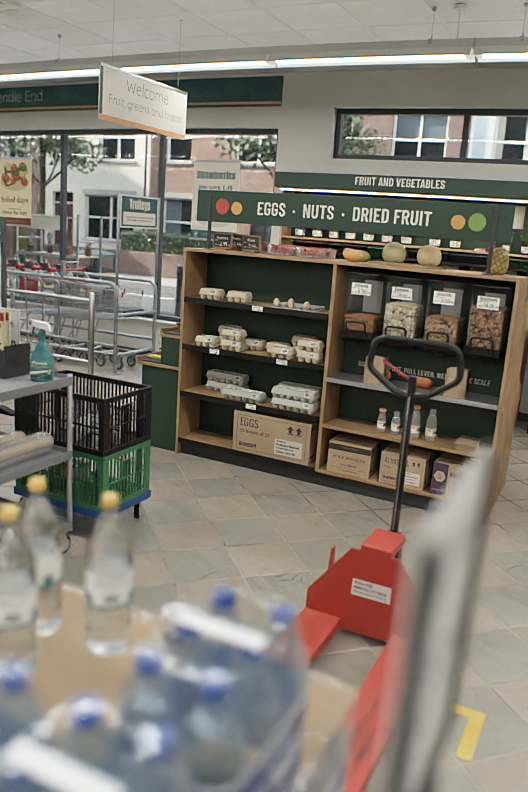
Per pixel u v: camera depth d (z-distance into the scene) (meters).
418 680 0.463
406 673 0.460
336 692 1.272
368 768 2.029
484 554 3.725
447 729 0.681
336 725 1.184
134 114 5.188
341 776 1.271
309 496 4.383
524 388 6.641
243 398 4.719
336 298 4.320
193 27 5.686
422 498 4.290
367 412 4.605
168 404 5.003
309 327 4.682
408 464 4.272
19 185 9.036
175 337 4.851
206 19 5.434
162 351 4.932
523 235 6.248
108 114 4.936
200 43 6.182
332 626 2.779
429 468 4.354
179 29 5.771
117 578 1.290
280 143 7.293
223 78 7.431
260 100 7.290
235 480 4.568
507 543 3.884
